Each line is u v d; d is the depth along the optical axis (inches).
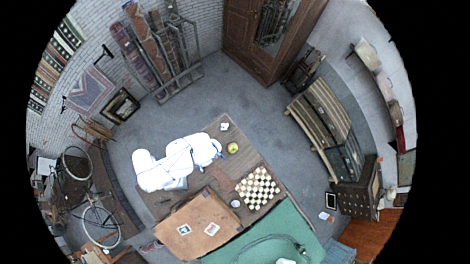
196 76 73.25
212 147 18.45
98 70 25.41
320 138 52.85
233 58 77.72
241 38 57.32
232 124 36.00
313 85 44.17
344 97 42.86
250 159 33.71
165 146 63.93
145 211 54.26
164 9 31.11
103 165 51.84
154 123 66.97
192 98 70.98
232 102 70.70
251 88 73.47
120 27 20.31
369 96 25.77
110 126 64.03
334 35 25.67
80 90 22.76
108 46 27.16
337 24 19.50
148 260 43.55
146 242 48.26
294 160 63.18
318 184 59.31
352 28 13.75
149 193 30.53
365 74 22.45
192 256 20.90
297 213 30.16
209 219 24.01
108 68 35.83
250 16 39.73
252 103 70.87
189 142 15.15
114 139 60.37
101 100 36.08
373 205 21.34
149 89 70.63
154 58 41.83
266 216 30.48
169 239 22.01
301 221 29.28
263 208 30.31
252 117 68.72
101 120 53.48
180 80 72.49
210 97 71.26
